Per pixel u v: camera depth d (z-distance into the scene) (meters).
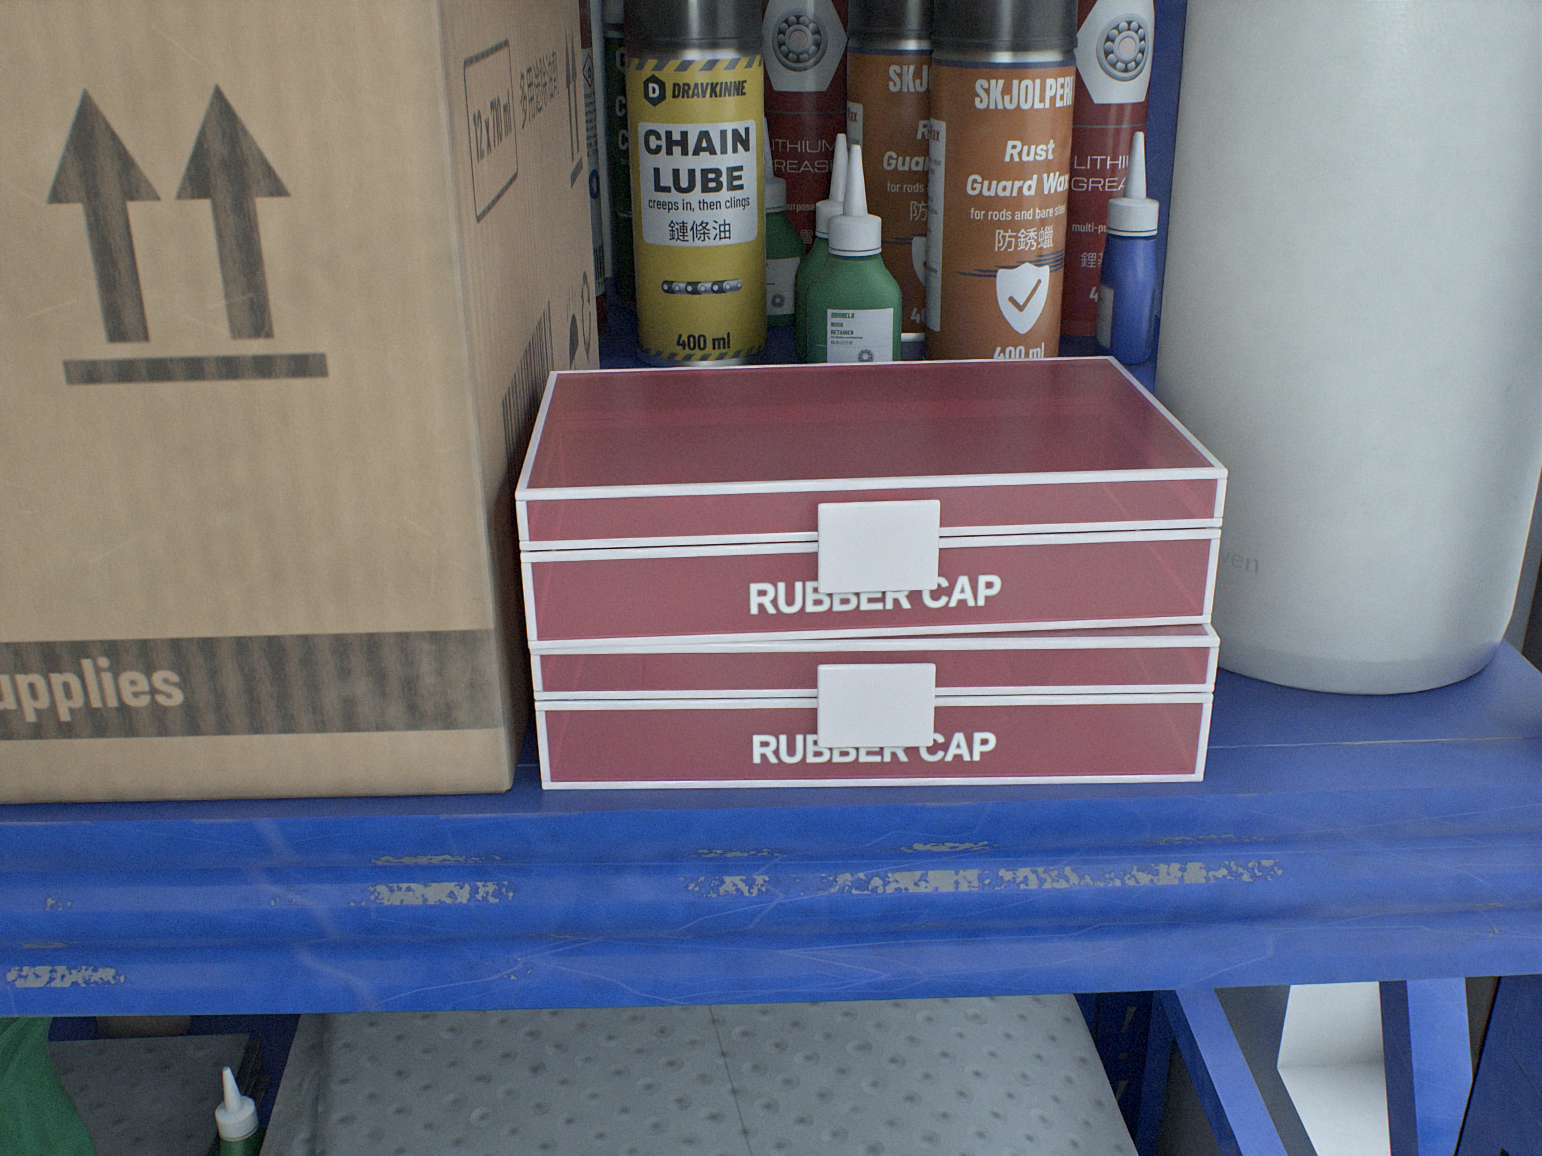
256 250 0.309
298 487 0.330
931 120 0.667
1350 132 0.351
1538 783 0.364
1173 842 0.370
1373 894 0.376
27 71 0.292
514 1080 0.890
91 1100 0.959
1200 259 0.394
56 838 0.357
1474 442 0.377
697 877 0.370
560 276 0.490
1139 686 0.356
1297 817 0.365
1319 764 0.374
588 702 0.358
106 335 0.314
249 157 0.301
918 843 0.365
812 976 0.380
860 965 0.380
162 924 0.368
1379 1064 0.917
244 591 0.339
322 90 0.297
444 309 0.316
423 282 0.313
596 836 0.361
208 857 0.360
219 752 0.356
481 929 0.371
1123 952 0.382
